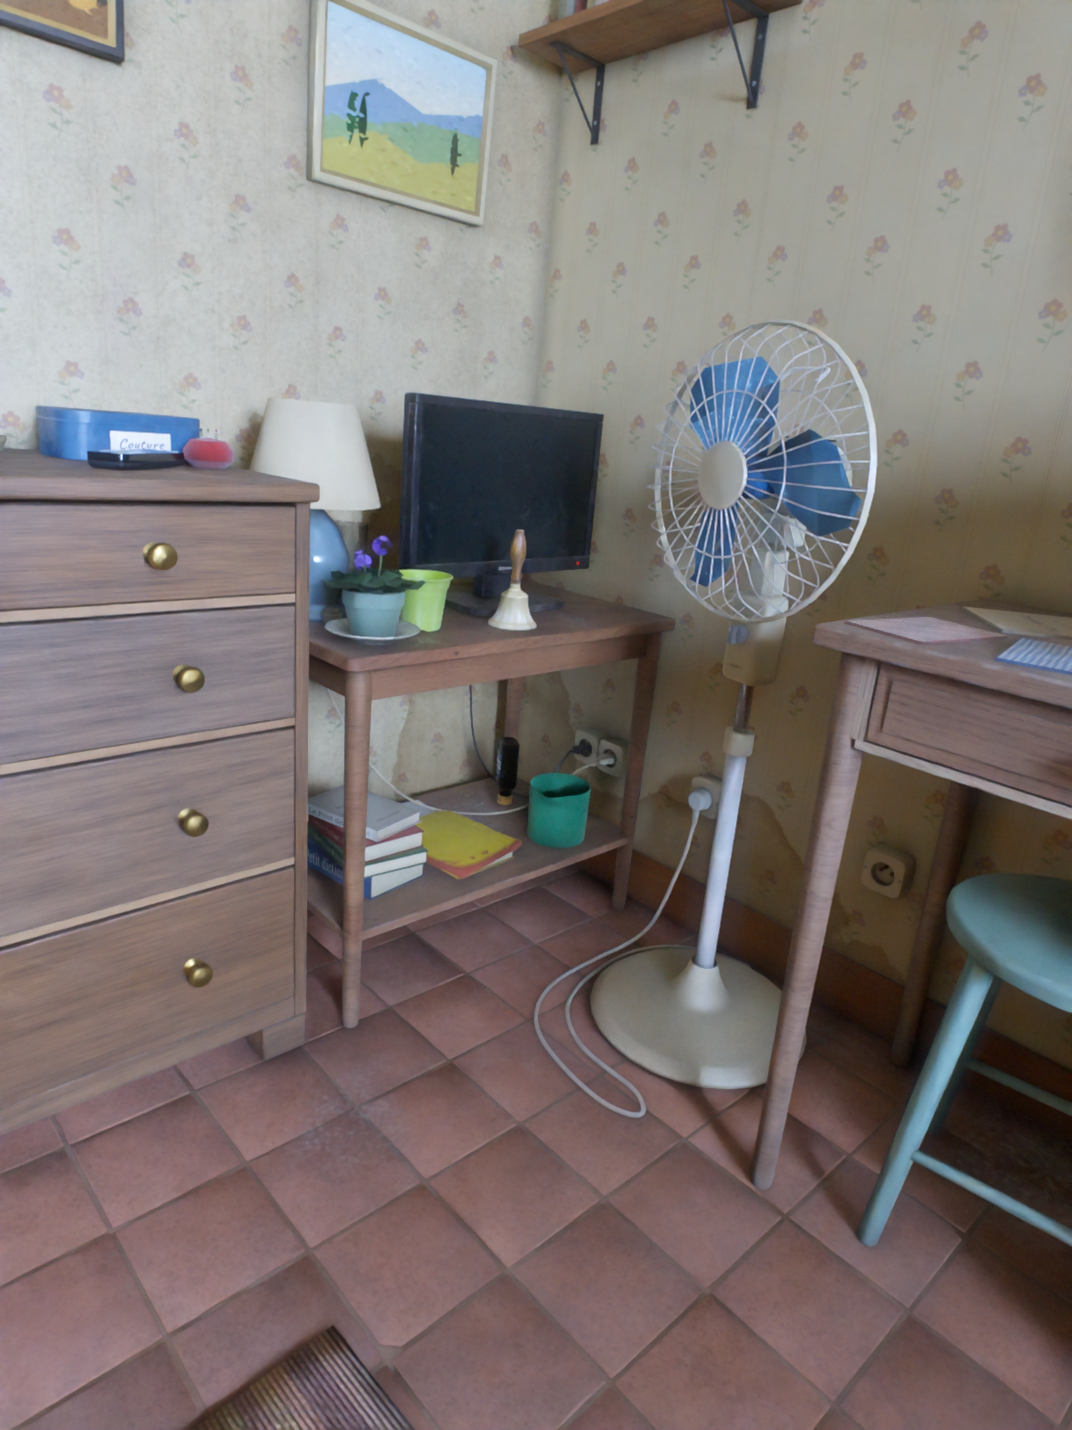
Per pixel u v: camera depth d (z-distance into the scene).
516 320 1.837
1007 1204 1.015
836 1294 1.050
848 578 1.460
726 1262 1.079
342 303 1.575
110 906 1.107
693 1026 1.442
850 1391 0.943
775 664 1.333
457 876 1.579
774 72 1.433
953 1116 1.354
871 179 1.345
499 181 1.723
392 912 1.456
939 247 1.288
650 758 1.831
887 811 1.467
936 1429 0.912
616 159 1.685
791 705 1.572
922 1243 1.128
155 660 1.062
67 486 0.938
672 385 1.663
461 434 1.477
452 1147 1.214
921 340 1.324
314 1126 1.230
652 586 1.765
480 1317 0.986
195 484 1.027
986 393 1.269
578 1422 0.890
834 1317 1.021
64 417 1.160
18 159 1.211
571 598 1.806
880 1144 1.286
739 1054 1.398
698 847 1.771
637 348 1.710
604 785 1.940
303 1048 1.382
